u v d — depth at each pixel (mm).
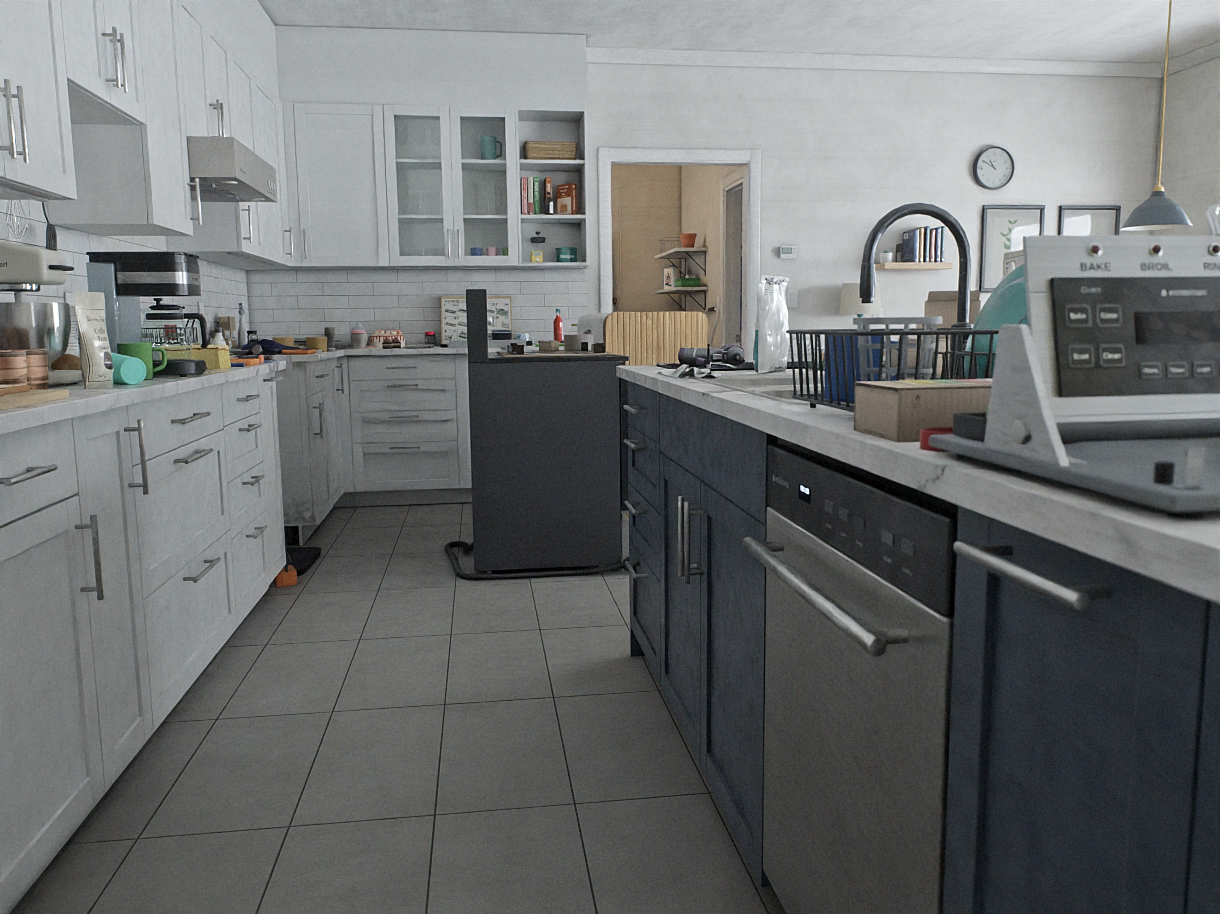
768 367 2449
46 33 2443
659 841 1945
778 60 6060
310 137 5460
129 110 2993
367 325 5950
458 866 1864
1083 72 6366
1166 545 593
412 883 1809
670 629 2389
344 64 5445
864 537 1122
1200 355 801
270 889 1795
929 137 6290
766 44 5842
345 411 5420
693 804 2093
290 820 2045
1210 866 598
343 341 5943
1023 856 825
